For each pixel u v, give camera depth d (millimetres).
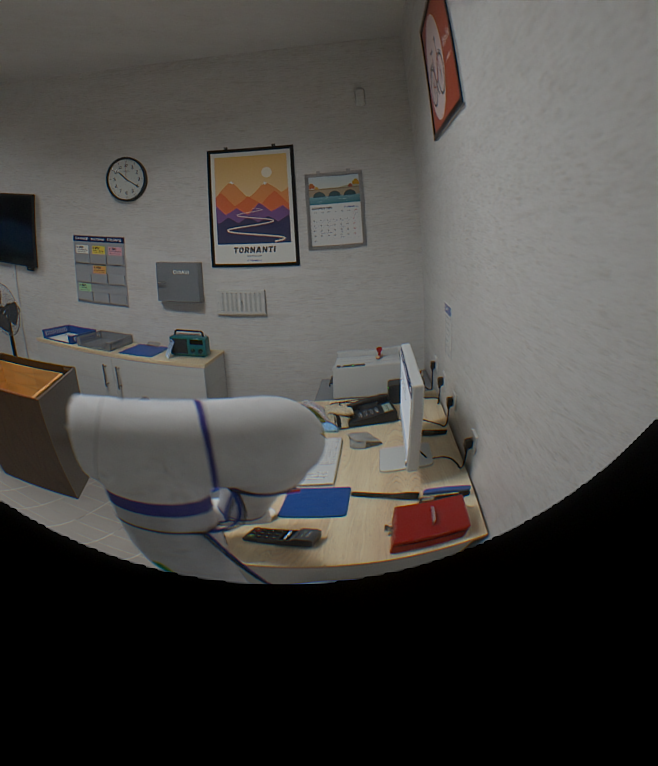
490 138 1125
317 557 527
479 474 827
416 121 2740
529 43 788
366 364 2102
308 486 1050
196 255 2995
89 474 323
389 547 529
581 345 498
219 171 3118
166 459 353
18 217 3215
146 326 2901
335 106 3120
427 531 525
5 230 3204
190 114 3264
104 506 1353
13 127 3487
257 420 414
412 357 1353
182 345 2602
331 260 2856
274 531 695
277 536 659
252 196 3039
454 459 1069
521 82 856
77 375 2460
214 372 2536
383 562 429
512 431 700
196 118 3250
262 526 758
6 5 2365
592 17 520
